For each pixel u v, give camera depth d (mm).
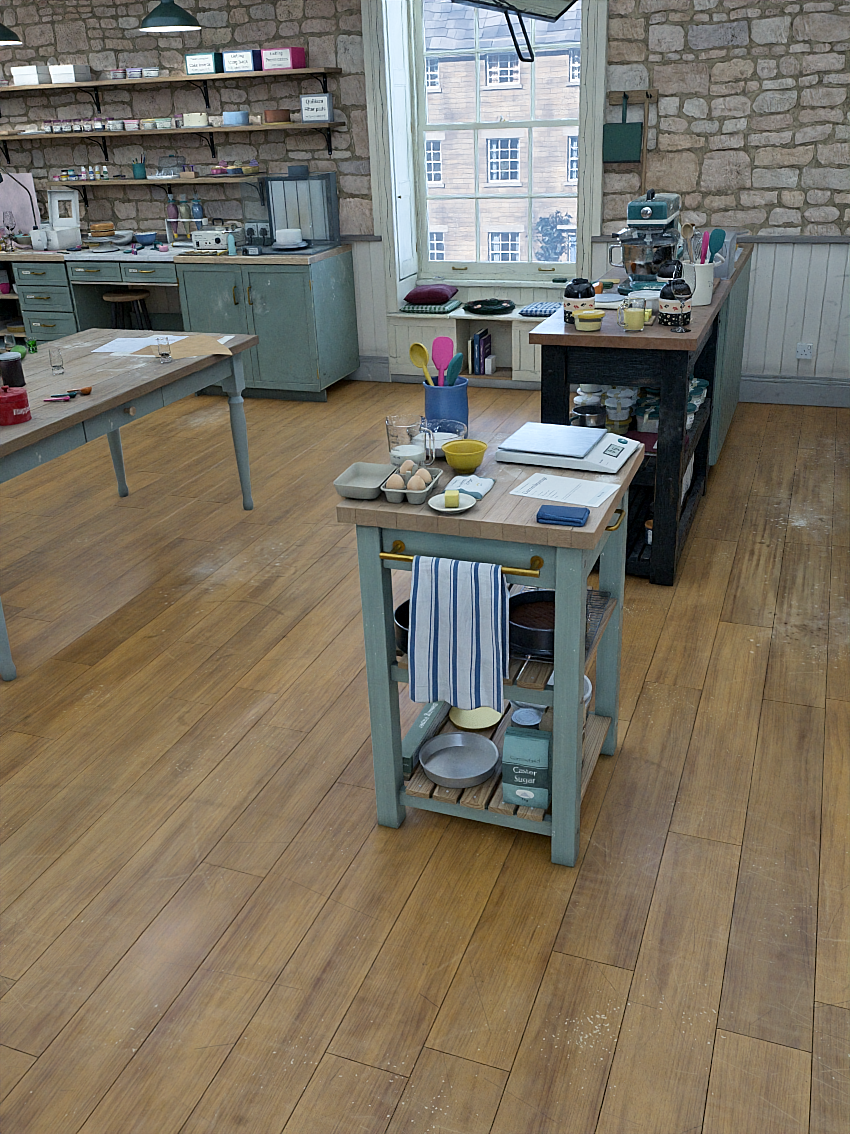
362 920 2324
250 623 3694
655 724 2995
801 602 3663
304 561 4179
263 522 4593
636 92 5597
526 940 2248
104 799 2777
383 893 2401
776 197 5597
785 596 3711
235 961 2228
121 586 4031
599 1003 2084
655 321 3656
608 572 2633
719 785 2720
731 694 3126
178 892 2433
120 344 4407
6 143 7203
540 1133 1828
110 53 6659
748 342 5903
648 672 3265
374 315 6677
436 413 2584
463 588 2164
